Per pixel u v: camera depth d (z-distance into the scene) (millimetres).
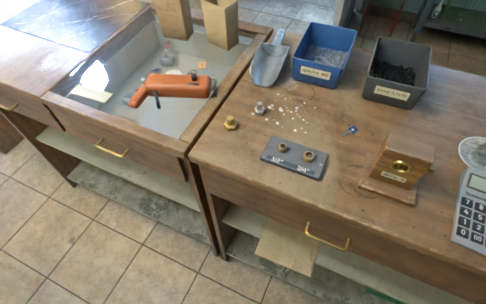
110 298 1416
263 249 1098
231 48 1029
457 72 920
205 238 1463
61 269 1503
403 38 2573
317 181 706
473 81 894
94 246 1568
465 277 634
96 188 1648
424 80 801
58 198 1742
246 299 1397
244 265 1489
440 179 700
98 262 1518
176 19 1003
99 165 1336
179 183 1269
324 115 830
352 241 733
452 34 2587
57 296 1428
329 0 2983
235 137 792
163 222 1519
